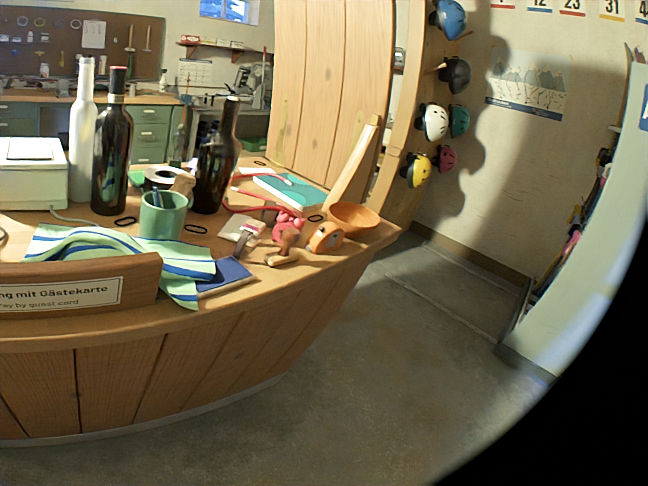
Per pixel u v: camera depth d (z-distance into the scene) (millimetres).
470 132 1419
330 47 719
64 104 2443
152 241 488
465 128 1354
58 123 3046
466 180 1403
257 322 457
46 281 294
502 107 1180
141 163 2741
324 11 716
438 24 1128
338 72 705
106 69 3035
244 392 624
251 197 713
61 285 300
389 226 524
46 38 2722
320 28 741
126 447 493
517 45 1042
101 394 399
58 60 2879
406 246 1580
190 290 374
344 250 460
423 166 1245
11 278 281
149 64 3151
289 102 897
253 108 3042
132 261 329
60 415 397
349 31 651
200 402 555
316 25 753
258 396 689
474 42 1370
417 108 1343
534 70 934
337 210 568
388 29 542
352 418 469
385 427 367
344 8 652
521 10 968
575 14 577
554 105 795
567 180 648
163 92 3088
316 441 416
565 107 716
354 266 534
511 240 940
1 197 552
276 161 967
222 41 3176
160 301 361
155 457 451
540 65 887
